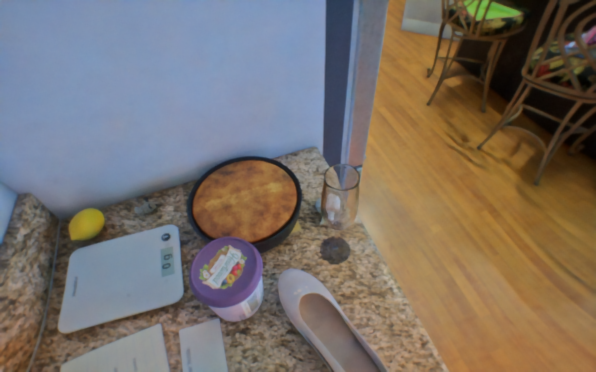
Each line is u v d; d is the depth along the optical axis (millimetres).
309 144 821
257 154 787
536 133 2103
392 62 2726
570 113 1559
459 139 2106
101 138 622
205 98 636
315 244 650
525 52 2094
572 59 1517
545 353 1312
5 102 524
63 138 595
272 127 742
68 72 518
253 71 629
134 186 734
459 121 2216
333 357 447
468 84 2479
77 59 509
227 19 544
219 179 705
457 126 2185
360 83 791
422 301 1468
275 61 629
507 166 1939
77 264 632
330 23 655
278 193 670
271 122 731
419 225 1720
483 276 1520
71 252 671
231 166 730
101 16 479
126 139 642
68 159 629
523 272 1518
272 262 631
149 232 671
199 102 638
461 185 1870
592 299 1440
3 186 622
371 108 864
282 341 540
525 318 1390
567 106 1961
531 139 2071
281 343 538
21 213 616
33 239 618
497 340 1341
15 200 638
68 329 552
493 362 1292
